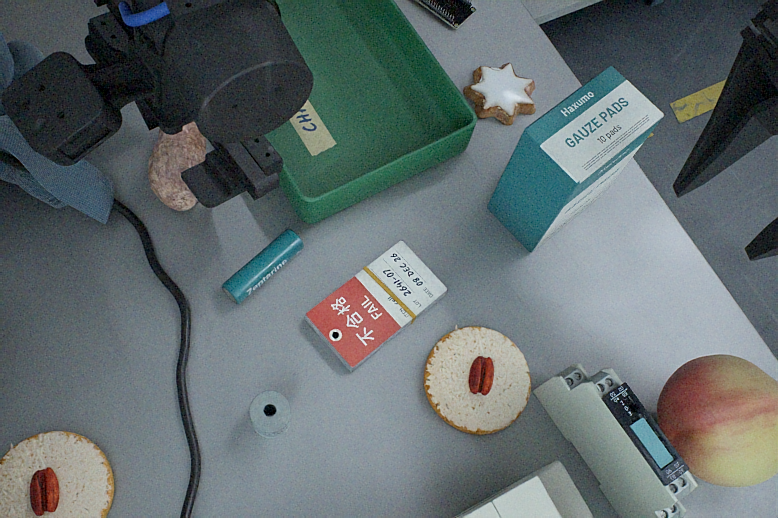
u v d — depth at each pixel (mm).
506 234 574
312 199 523
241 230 553
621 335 552
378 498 490
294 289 539
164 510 474
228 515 477
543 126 481
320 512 483
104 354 508
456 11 645
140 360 509
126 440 488
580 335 548
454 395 508
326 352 524
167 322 521
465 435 512
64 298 519
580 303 558
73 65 408
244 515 478
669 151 1569
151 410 497
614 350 547
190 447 485
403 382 522
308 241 555
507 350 524
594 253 575
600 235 582
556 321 551
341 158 580
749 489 518
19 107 409
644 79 1635
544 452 513
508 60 637
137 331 516
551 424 521
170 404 500
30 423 486
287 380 514
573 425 495
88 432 487
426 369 518
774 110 341
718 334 560
